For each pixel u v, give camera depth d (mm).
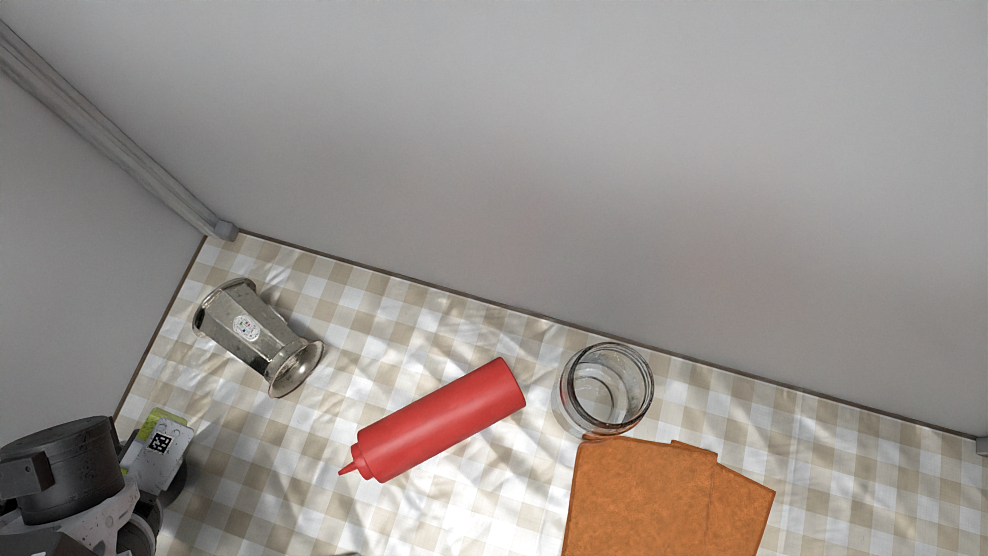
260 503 516
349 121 321
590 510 510
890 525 503
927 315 329
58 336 454
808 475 521
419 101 281
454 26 223
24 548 236
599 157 280
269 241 614
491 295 569
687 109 228
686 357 564
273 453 533
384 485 522
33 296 421
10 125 366
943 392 443
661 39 197
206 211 580
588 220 349
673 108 230
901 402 500
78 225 446
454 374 559
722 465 523
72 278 454
